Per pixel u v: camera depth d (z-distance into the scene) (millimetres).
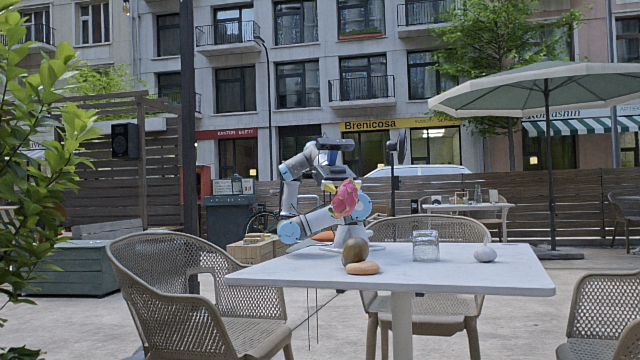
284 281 1204
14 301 1574
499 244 1748
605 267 5304
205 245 2069
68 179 1784
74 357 2894
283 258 1570
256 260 4859
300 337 3142
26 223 1700
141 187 6917
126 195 8352
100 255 4548
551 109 7494
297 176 1590
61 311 4084
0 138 1375
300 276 1231
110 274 4677
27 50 1468
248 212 7721
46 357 2911
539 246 6868
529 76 5078
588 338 1553
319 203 7624
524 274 1157
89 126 1748
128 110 8338
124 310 4046
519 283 1055
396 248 1731
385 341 2388
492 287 1040
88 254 4574
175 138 8187
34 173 1690
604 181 7069
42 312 4071
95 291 4551
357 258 1284
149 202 8261
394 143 6292
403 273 1225
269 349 1611
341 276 1211
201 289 4828
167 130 8220
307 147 1606
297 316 3670
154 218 8237
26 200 1472
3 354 1505
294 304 4060
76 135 1720
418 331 2000
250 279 1236
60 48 1356
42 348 3089
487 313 3575
